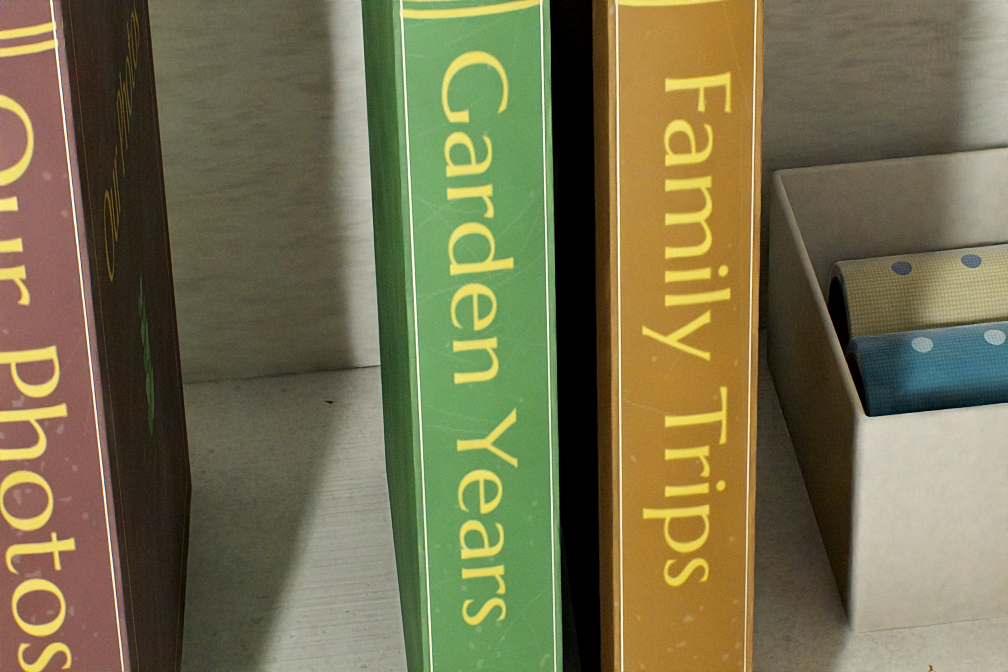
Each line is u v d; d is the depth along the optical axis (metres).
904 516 0.897
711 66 0.680
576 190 0.815
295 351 1.063
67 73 0.669
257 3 0.998
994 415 0.884
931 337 0.967
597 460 0.786
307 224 1.040
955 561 0.907
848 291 1.000
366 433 1.028
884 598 0.911
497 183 0.693
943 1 1.029
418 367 0.716
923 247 1.040
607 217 0.708
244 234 1.038
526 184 0.695
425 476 0.731
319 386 1.056
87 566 0.730
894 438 0.883
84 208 0.689
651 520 0.739
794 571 0.946
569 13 0.807
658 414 0.724
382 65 0.765
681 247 0.702
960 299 1.000
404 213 0.696
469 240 0.699
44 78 0.667
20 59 0.663
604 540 0.775
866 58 1.035
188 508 0.981
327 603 0.942
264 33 1.003
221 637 0.928
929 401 0.954
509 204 0.696
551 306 0.714
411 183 0.692
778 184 1.012
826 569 0.947
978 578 0.912
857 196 1.027
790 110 1.041
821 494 0.955
